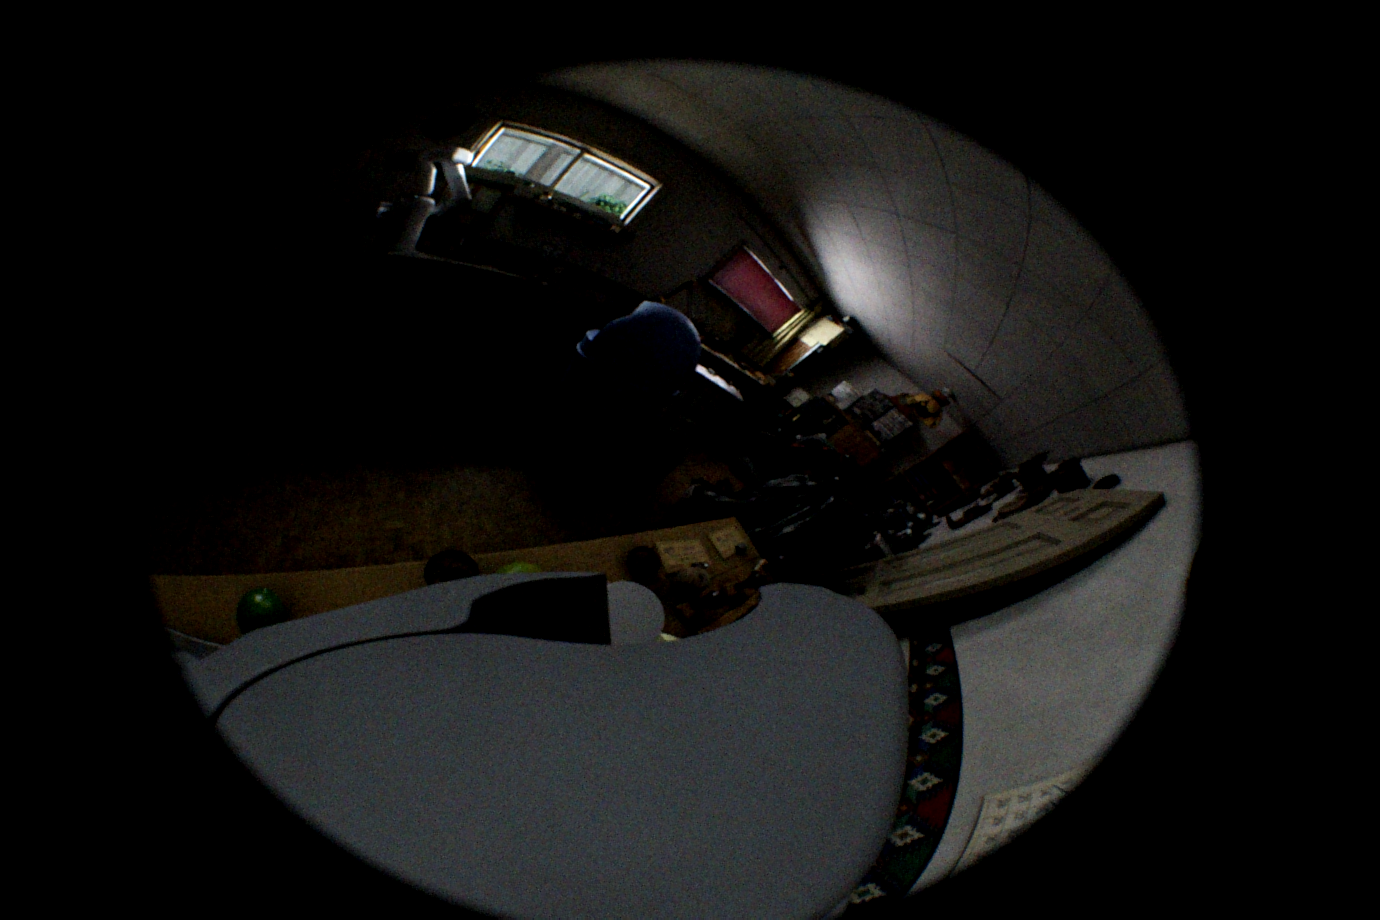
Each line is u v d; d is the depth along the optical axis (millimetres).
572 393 847
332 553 449
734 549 524
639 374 759
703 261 1272
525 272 801
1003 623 267
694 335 742
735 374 1946
